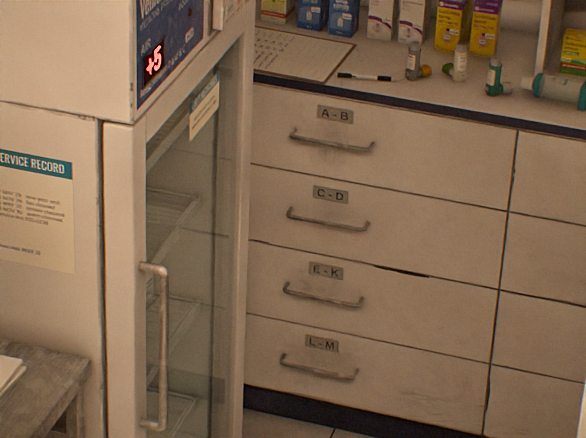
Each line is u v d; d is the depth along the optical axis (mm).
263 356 4177
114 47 2669
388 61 3885
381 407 4141
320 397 4182
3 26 2713
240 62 3243
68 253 2882
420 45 3959
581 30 4015
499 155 3731
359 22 4067
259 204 3977
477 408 4057
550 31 3841
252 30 3248
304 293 4012
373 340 4058
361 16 4098
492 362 3984
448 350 4006
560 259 3805
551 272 3827
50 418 2828
